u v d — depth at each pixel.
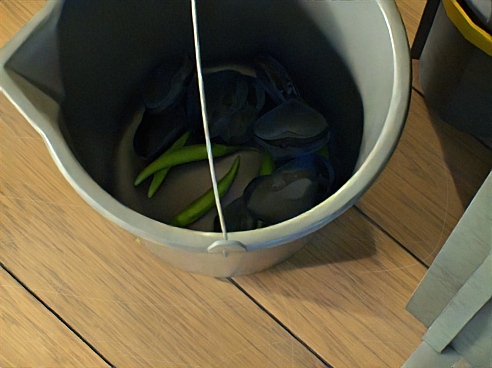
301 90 1.214
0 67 0.944
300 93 1.216
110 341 1.142
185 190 1.183
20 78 0.952
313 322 1.149
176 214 1.175
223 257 1.024
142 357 1.138
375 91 1.023
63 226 1.176
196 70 1.223
